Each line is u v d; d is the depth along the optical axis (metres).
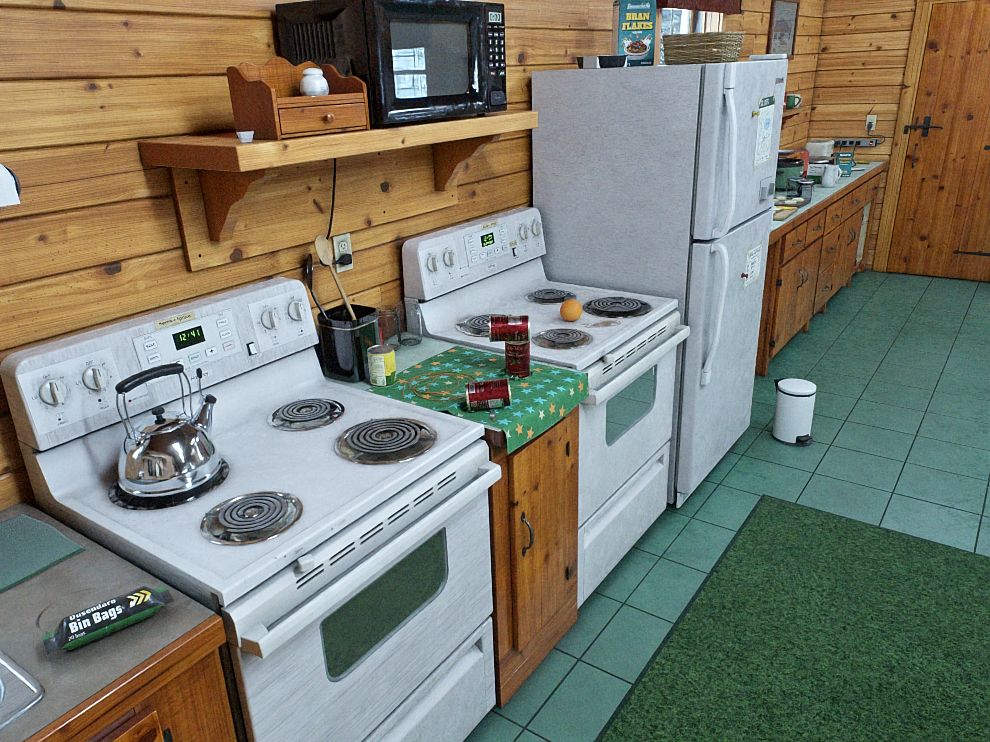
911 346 4.767
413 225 2.534
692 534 2.958
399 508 1.612
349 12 1.775
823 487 3.248
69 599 1.339
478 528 1.903
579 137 2.819
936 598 2.564
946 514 3.033
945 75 5.731
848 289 5.971
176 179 1.789
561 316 2.642
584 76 2.731
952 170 5.895
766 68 2.805
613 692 2.231
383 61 1.785
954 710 2.132
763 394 4.166
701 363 2.847
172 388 1.767
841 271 5.551
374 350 2.111
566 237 2.990
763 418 3.889
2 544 1.501
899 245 6.269
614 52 3.130
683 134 2.591
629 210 2.797
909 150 6.015
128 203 1.727
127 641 1.233
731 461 3.484
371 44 1.768
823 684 2.229
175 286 1.860
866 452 3.521
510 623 2.133
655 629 2.471
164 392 1.752
